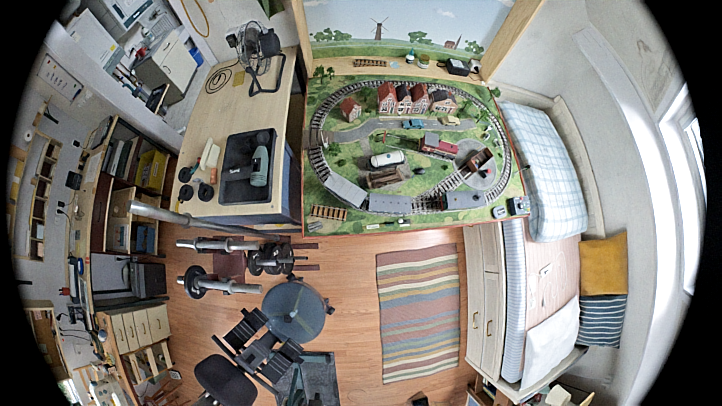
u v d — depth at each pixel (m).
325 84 0.880
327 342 1.285
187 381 1.054
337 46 0.861
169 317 1.229
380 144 0.804
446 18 0.663
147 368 0.787
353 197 0.665
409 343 1.285
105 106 0.642
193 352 1.165
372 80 0.882
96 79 0.436
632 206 0.471
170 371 1.015
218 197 0.587
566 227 0.779
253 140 0.663
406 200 0.666
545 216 0.761
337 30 0.762
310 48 0.842
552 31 0.517
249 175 0.592
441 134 0.826
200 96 0.733
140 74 1.162
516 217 0.733
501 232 1.033
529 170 0.853
